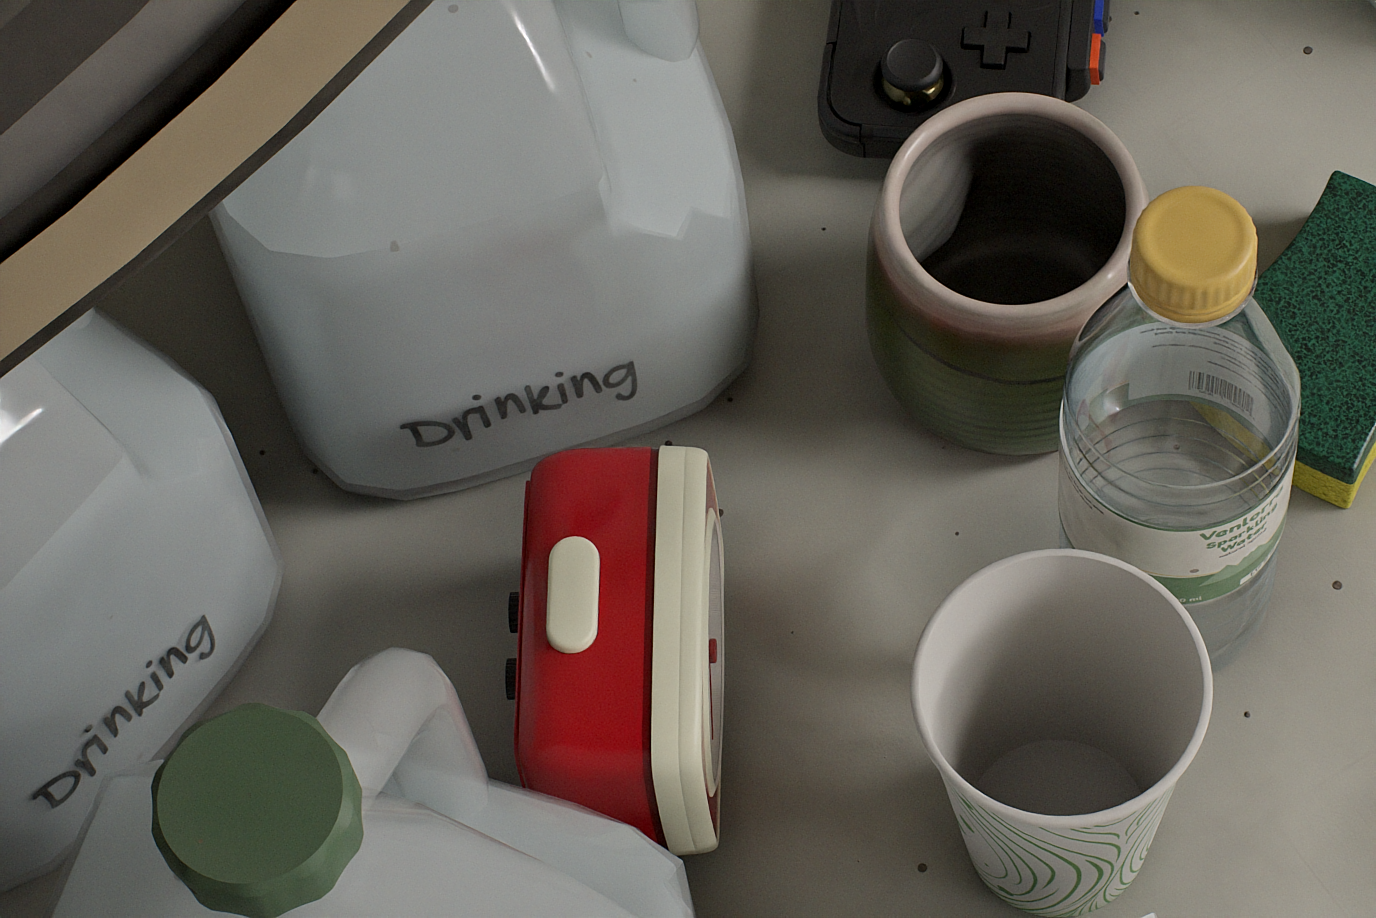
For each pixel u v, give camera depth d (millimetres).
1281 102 1188
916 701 979
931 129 1087
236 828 808
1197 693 986
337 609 1121
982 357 1072
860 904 1069
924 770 1087
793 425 1142
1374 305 1121
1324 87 1189
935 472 1132
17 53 605
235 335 1167
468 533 1130
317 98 631
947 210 1113
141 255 638
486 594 1120
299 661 1113
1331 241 1132
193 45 615
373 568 1126
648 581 1030
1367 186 1140
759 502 1130
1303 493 1123
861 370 1150
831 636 1108
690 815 1033
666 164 1055
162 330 1169
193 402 1038
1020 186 1143
